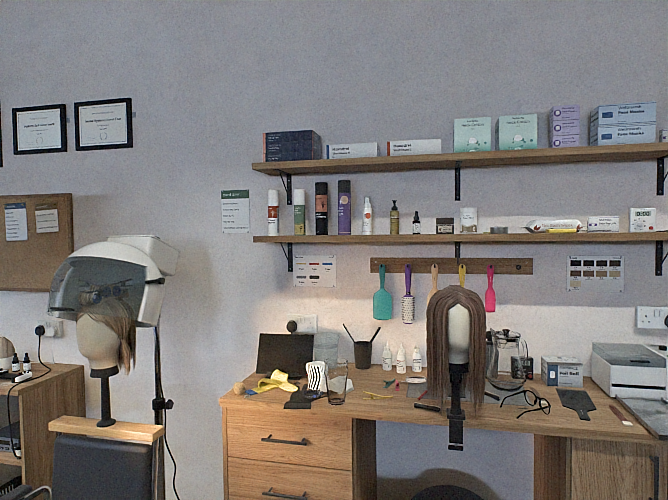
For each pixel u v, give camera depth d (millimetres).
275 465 1655
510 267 1918
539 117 1884
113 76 2356
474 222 1842
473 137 1783
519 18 1886
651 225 1662
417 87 1995
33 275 2515
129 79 2334
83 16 2384
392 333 2066
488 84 1925
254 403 1643
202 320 2292
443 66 1966
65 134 2427
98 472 1561
